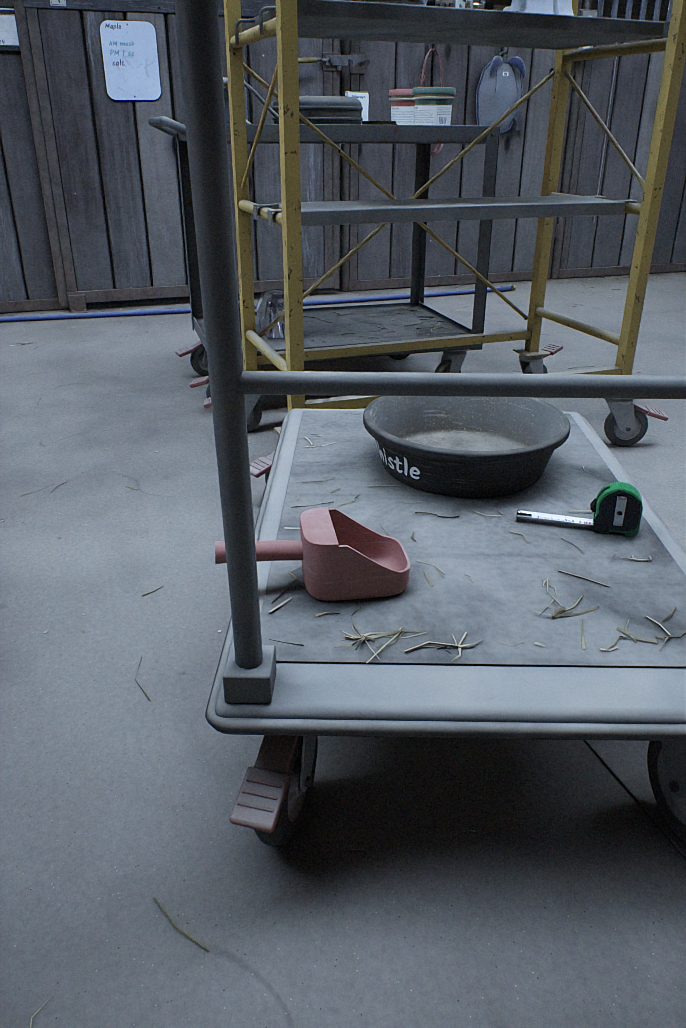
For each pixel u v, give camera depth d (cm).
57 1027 70.6
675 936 78.9
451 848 88.7
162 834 90.2
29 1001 72.7
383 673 81.6
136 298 348.6
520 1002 72.9
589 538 108.0
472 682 80.3
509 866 86.5
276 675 81.2
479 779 98.2
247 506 67.8
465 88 363.0
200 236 55.5
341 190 365.2
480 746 103.4
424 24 147.0
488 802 94.8
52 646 122.7
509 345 293.2
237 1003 72.7
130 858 87.2
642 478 182.7
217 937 78.7
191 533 157.0
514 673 81.7
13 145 313.3
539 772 99.3
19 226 326.6
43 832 90.3
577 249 418.6
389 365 267.7
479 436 141.2
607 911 81.5
